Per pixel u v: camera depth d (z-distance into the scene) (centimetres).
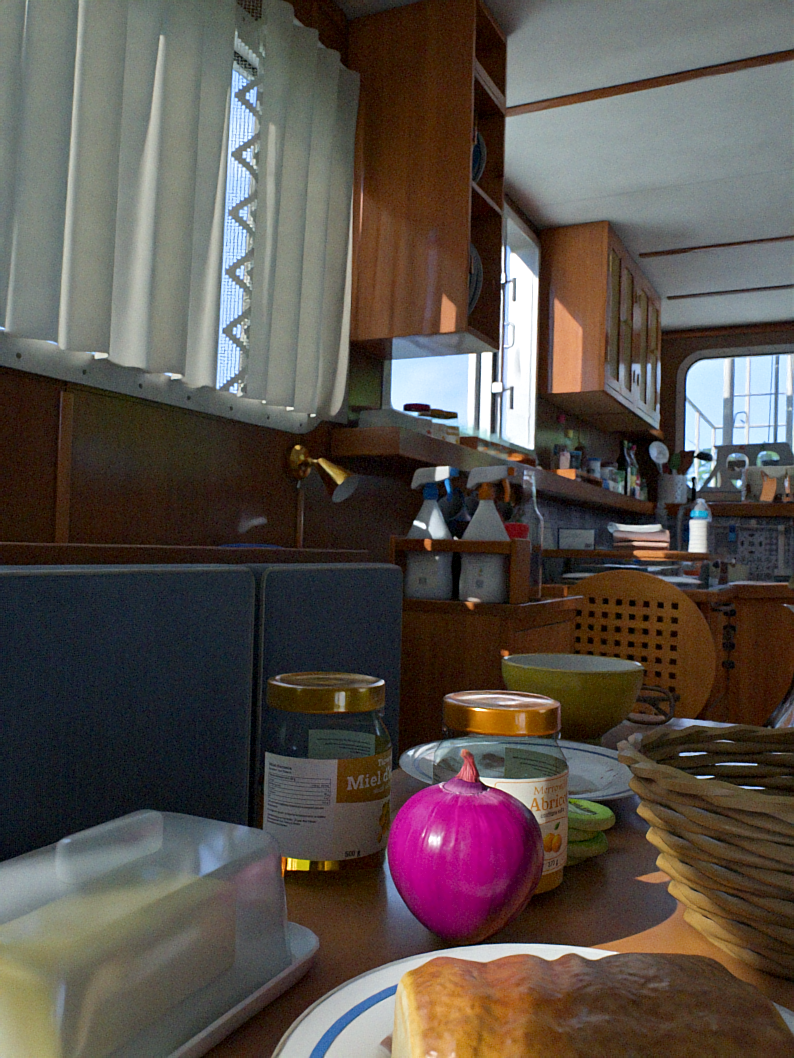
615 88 214.4
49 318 114.9
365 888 47.6
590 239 303.0
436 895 38.5
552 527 331.2
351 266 186.0
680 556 273.8
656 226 305.6
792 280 360.8
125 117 128.4
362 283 186.6
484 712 46.7
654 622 258.4
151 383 137.1
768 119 228.7
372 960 39.4
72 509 124.0
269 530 166.9
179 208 135.9
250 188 154.7
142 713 104.4
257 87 150.7
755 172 260.5
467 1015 25.5
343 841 47.5
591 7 183.8
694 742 50.7
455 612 172.8
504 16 187.8
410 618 177.0
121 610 101.2
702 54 199.9
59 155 114.9
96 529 128.0
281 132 158.1
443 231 178.8
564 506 345.2
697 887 41.3
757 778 50.6
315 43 165.4
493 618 169.3
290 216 164.6
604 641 273.3
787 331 424.3
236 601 120.7
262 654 127.3
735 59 201.6
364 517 200.2
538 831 40.6
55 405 121.0
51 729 92.6
